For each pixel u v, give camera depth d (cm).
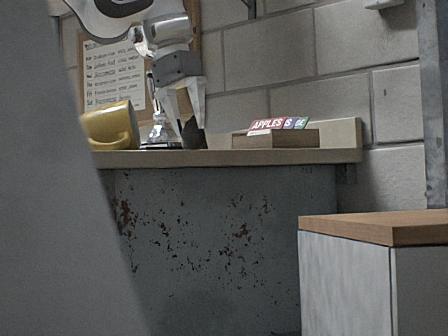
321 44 199.7
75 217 27.1
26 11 26.0
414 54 180.3
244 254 177.9
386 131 186.3
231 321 175.4
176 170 169.7
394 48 184.2
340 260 124.5
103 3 179.7
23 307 25.9
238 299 176.6
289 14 207.0
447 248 97.7
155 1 183.3
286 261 184.0
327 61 198.5
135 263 163.6
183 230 170.0
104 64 261.8
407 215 131.4
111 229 27.9
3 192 25.6
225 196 175.9
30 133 26.1
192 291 170.5
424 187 179.3
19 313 25.9
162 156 162.0
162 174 167.8
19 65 25.9
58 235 26.7
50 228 26.5
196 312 170.8
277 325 181.9
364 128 191.0
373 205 189.4
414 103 180.6
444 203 175.0
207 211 173.3
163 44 183.7
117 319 28.0
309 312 150.5
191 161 165.5
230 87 223.0
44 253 26.4
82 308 27.2
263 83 214.1
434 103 176.3
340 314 125.7
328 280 133.5
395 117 184.4
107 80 260.7
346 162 188.0
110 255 27.9
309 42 202.4
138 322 28.5
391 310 99.1
